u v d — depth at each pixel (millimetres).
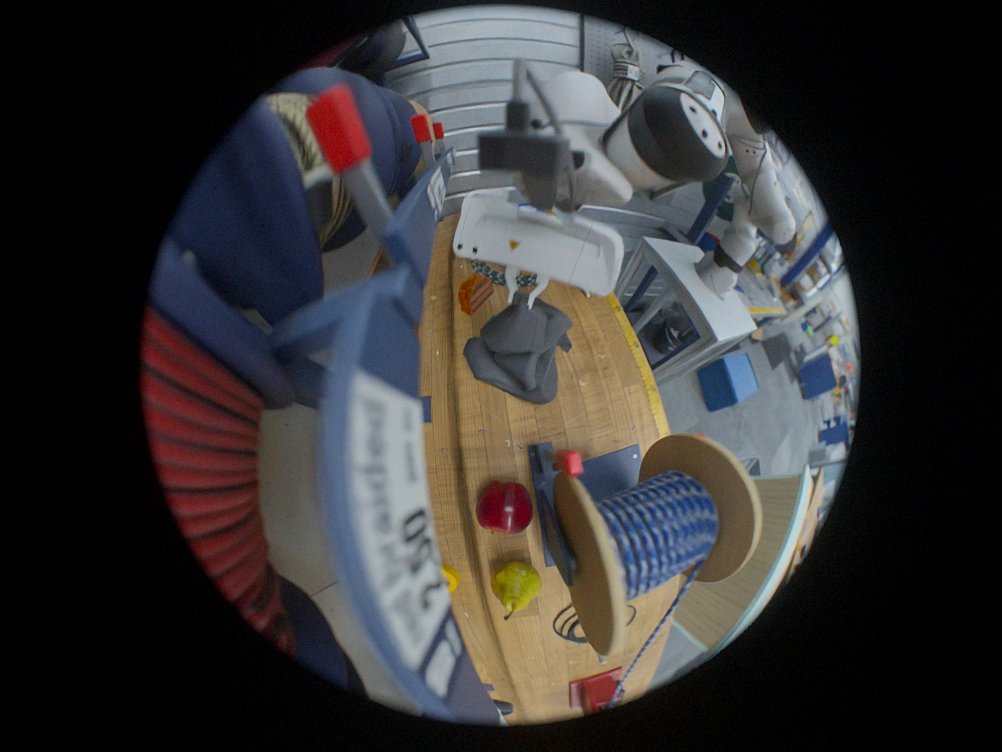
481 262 460
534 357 296
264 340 77
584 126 81
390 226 71
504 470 276
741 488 56
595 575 71
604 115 71
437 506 255
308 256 74
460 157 422
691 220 578
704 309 337
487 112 272
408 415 64
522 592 135
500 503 198
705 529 67
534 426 300
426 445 298
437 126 200
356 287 77
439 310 412
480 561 211
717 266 306
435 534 234
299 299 101
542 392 296
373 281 77
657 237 751
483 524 192
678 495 105
